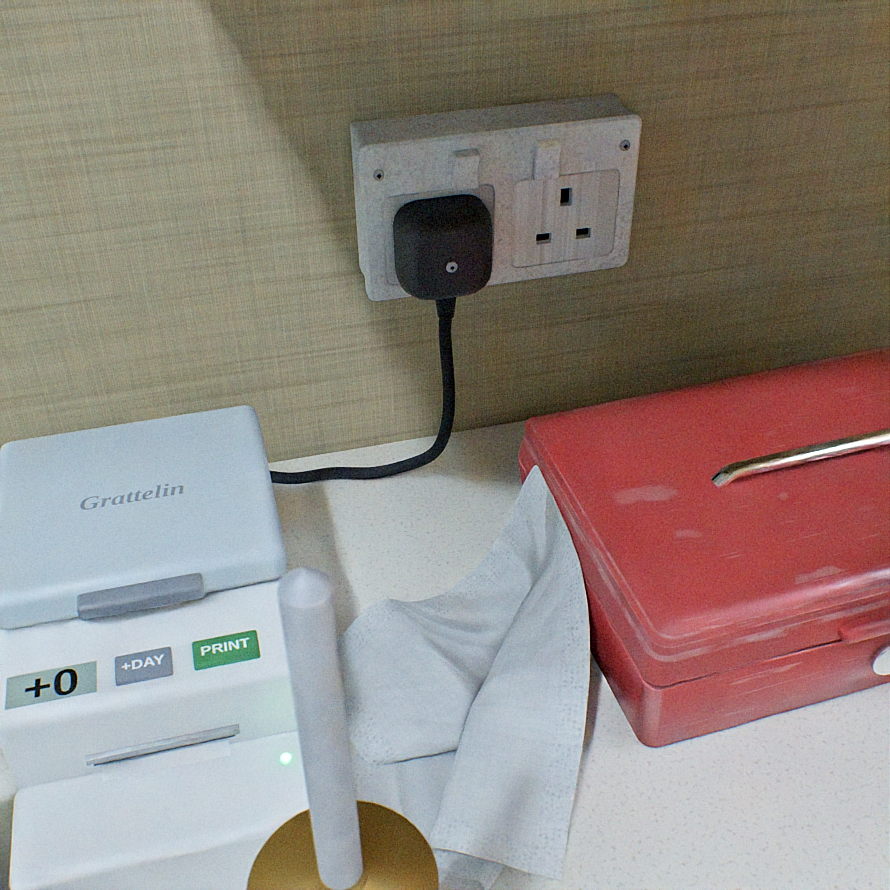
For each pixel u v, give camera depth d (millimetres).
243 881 439
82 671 437
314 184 580
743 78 605
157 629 454
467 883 461
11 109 520
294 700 242
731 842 478
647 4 566
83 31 507
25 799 433
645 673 474
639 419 571
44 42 506
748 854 473
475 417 702
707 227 659
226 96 541
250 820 425
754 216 662
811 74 614
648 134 611
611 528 510
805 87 618
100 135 537
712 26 582
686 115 610
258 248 594
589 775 504
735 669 483
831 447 540
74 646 447
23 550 461
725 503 521
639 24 572
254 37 528
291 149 566
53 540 465
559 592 531
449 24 547
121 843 418
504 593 588
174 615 459
